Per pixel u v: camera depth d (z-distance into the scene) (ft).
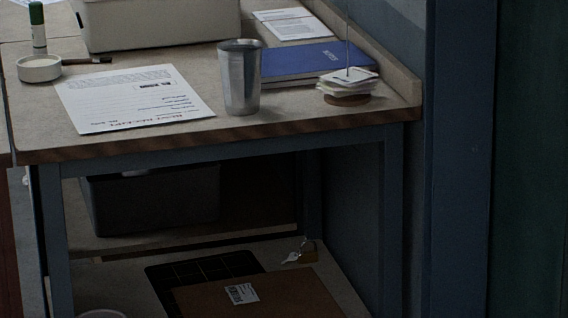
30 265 11.213
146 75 6.905
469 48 4.142
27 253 11.441
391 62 6.582
